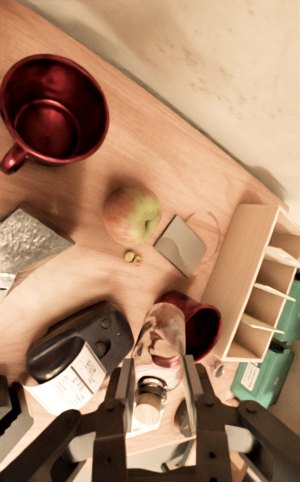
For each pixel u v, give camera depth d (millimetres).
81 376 245
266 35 185
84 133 252
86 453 92
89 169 275
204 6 179
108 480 64
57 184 258
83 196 276
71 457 90
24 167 237
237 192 424
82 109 231
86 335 261
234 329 341
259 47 200
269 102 264
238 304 351
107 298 313
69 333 252
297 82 221
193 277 395
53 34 229
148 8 197
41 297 266
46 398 232
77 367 242
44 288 267
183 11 190
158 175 327
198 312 368
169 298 344
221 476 63
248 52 209
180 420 411
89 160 273
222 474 63
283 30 175
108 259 306
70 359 239
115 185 295
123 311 330
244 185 432
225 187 405
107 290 311
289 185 463
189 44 224
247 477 1626
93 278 298
